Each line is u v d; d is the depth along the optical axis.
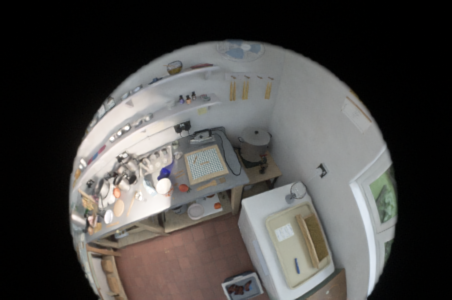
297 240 0.862
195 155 1.012
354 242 0.646
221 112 1.005
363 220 0.529
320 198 0.987
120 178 0.852
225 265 1.579
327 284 0.706
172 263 1.556
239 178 0.961
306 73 0.437
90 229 0.718
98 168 0.790
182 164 1.000
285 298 0.719
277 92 0.885
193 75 0.560
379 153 0.283
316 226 0.837
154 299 1.328
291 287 0.723
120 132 0.611
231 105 0.958
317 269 0.780
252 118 1.174
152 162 1.010
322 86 0.417
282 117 1.043
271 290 0.928
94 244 1.219
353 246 0.656
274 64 0.548
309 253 0.827
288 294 0.729
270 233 0.854
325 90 0.423
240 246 1.665
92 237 0.738
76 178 0.510
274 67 0.584
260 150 1.194
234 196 1.218
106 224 0.806
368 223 0.521
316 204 1.063
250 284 1.209
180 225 1.537
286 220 0.910
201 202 1.639
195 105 0.702
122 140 0.620
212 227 1.741
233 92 0.783
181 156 1.012
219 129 1.142
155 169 0.983
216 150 1.033
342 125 0.486
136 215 0.851
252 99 0.939
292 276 0.774
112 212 0.848
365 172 0.514
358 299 0.433
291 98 0.782
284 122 1.056
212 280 1.506
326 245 0.817
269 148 1.557
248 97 0.909
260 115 1.156
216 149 1.036
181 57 0.344
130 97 0.370
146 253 1.574
